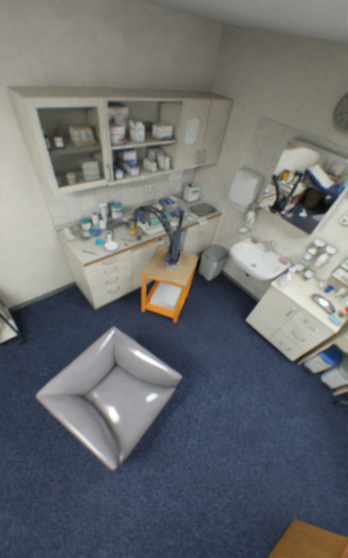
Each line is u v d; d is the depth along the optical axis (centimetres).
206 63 203.9
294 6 79.5
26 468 165.0
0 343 225.1
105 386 169.5
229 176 257.1
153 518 156.7
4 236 193.2
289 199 200.9
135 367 167.3
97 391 167.1
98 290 237.2
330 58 151.3
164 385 169.6
